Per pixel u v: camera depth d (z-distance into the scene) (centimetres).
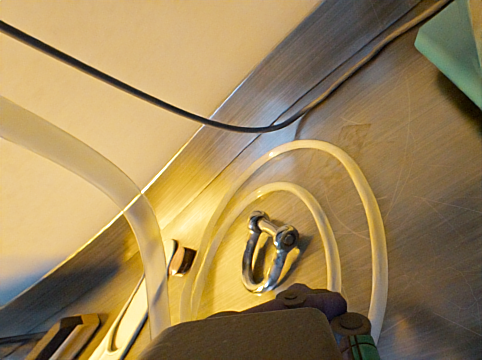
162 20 19.8
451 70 12.9
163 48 21.1
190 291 21.8
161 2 19.0
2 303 46.2
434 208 12.8
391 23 23.1
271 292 17.1
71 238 37.0
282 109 27.7
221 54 22.6
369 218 13.8
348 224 15.6
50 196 30.5
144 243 10.1
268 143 27.1
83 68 14.7
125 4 18.9
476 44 8.8
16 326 50.6
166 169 29.2
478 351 9.1
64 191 30.3
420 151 14.8
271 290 17.1
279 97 26.3
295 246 17.1
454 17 13.7
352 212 15.8
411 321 11.1
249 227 18.8
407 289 11.9
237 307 18.6
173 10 19.5
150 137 27.2
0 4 18.4
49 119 23.9
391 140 16.5
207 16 20.2
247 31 21.7
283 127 24.4
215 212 26.2
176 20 19.9
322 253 15.8
